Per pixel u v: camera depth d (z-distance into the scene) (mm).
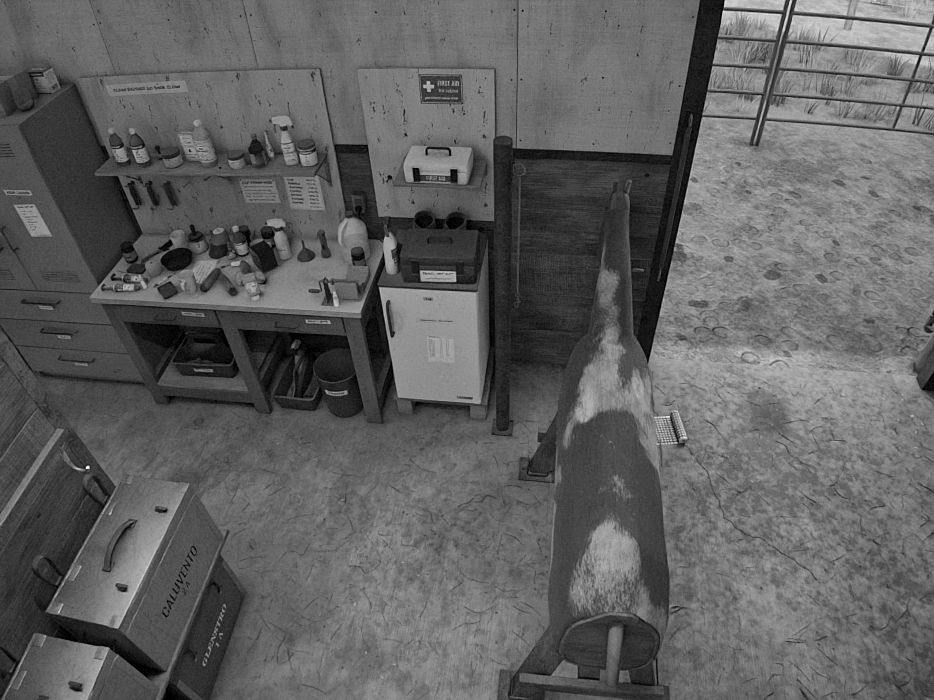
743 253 4797
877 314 4264
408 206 3308
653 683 2371
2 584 1907
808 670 2642
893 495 3243
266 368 3827
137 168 3137
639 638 1904
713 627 2807
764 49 7846
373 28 2693
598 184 3100
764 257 4755
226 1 2670
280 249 3352
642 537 1946
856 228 5012
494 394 3861
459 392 3533
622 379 2410
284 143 2981
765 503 3253
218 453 3603
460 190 3201
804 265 4674
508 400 3477
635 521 1976
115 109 3089
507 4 2557
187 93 2988
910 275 4564
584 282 3536
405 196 3267
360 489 3408
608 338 2554
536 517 3254
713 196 5389
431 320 3174
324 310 3089
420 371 3452
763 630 2783
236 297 3187
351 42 2748
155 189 3421
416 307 3126
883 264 4665
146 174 3105
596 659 2070
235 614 2885
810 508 3218
